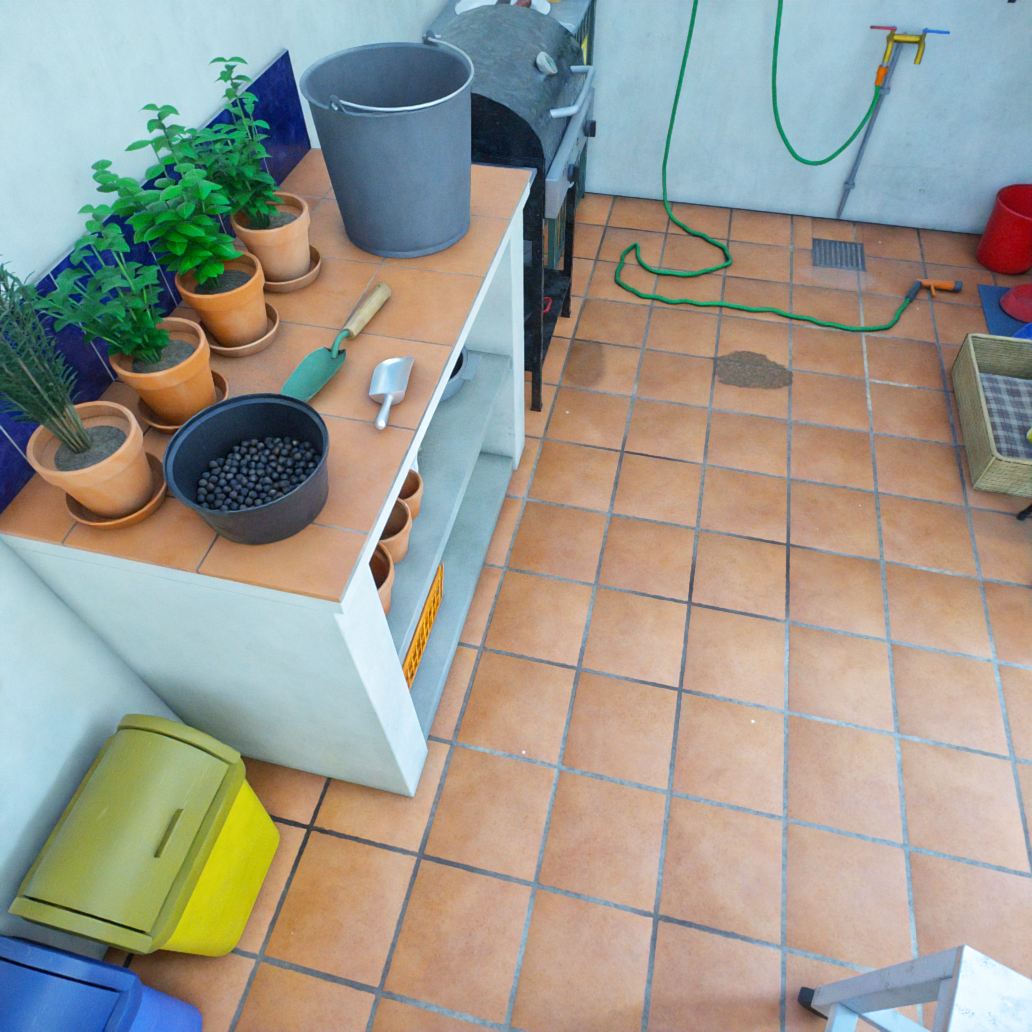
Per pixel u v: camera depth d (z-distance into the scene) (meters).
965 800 1.579
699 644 1.817
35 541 0.992
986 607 1.874
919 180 2.813
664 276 2.772
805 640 1.820
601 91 2.826
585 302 2.679
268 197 1.228
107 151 1.078
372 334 1.225
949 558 1.966
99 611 1.145
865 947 1.413
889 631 1.835
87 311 0.923
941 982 0.887
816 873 1.494
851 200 2.929
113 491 0.934
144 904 1.090
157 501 0.985
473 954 1.414
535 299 1.999
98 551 0.961
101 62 1.039
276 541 0.958
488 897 1.475
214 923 1.292
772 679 1.757
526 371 2.450
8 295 0.773
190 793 1.177
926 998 0.965
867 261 2.816
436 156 1.224
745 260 2.830
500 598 1.906
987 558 1.964
